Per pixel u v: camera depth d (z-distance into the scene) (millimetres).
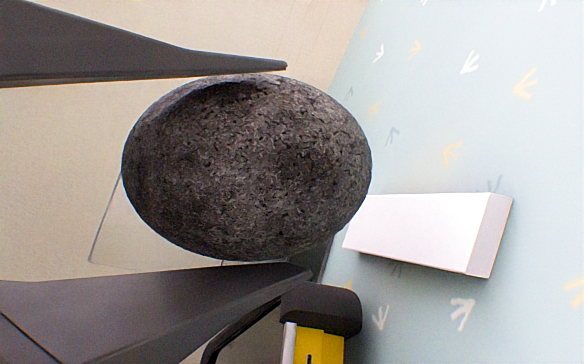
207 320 136
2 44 96
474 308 170
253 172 135
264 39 475
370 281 243
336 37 494
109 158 434
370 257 252
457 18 256
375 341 219
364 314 236
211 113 139
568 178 153
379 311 225
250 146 136
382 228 231
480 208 172
